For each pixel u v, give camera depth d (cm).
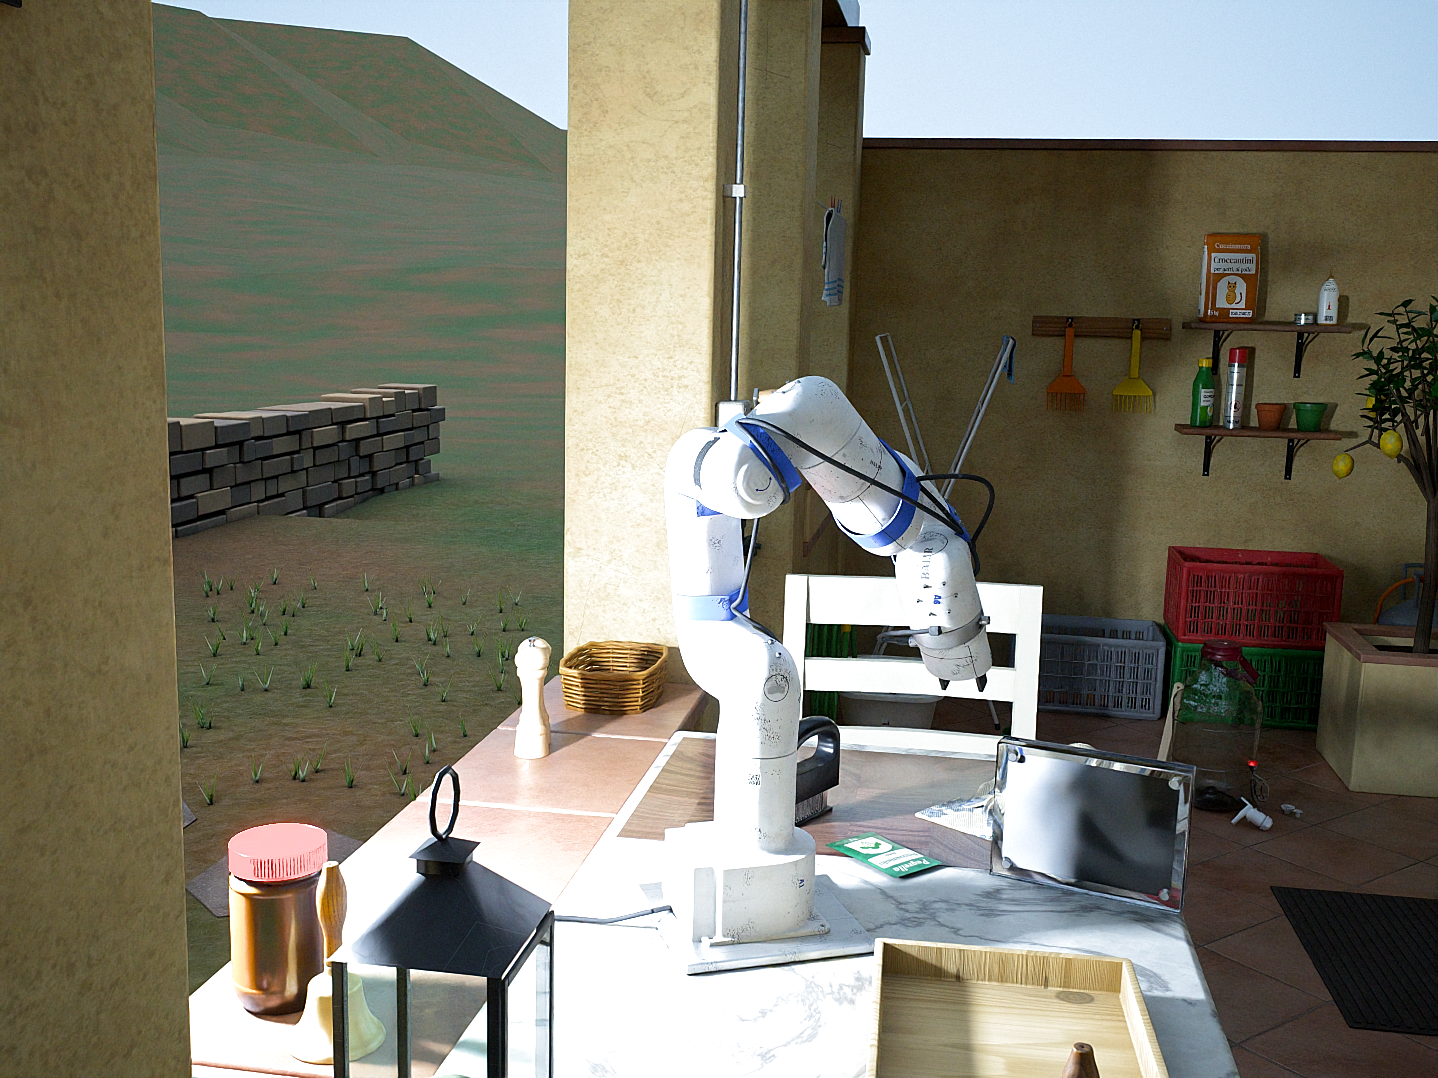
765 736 135.4
